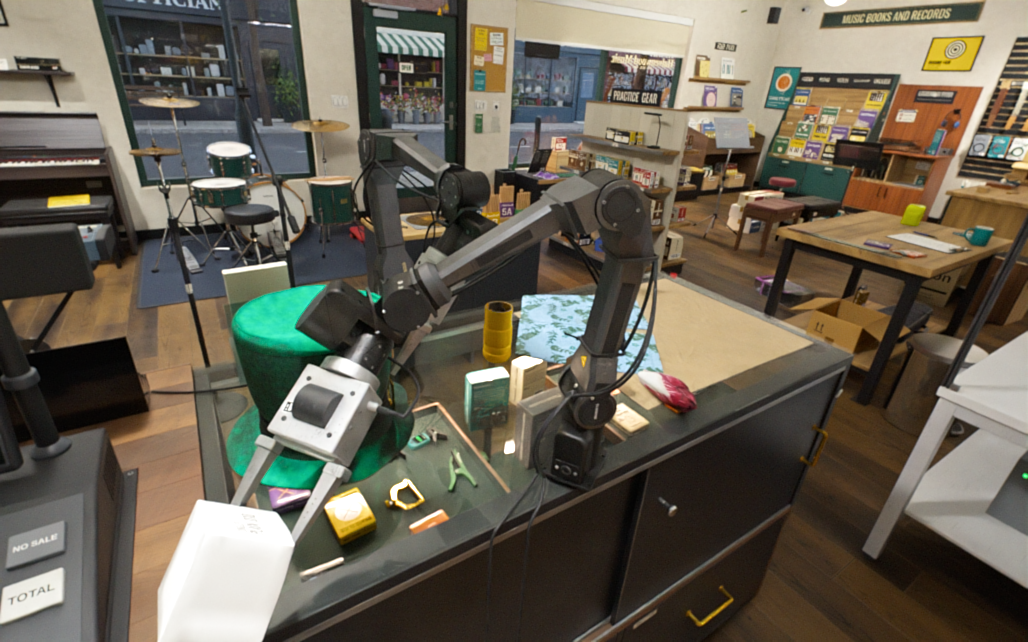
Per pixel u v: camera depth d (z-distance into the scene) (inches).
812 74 296.87
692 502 38.80
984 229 103.21
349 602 22.04
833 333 108.46
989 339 136.83
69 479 21.90
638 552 36.99
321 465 27.94
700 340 45.45
